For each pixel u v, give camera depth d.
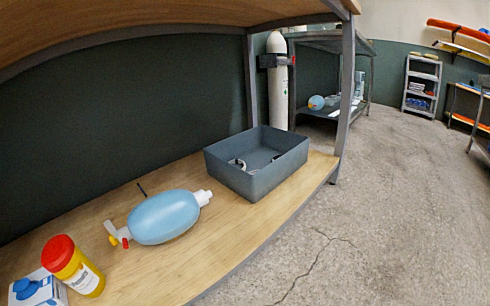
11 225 0.272
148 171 0.805
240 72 1.028
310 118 1.887
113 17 0.349
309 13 0.579
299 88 1.553
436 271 0.286
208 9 0.512
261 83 1.184
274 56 0.979
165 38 0.656
